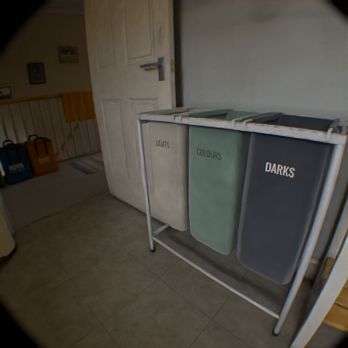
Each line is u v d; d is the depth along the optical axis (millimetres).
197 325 756
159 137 837
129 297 876
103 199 1737
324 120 668
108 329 732
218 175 688
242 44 833
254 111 898
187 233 1301
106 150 1600
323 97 697
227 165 651
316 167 476
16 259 1047
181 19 987
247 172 618
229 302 849
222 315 793
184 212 899
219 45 904
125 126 1326
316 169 477
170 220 975
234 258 1094
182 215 904
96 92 1435
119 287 925
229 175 659
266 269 672
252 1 738
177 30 1027
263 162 565
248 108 913
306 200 514
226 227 738
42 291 871
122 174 1557
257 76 838
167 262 1076
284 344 659
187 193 873
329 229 822
